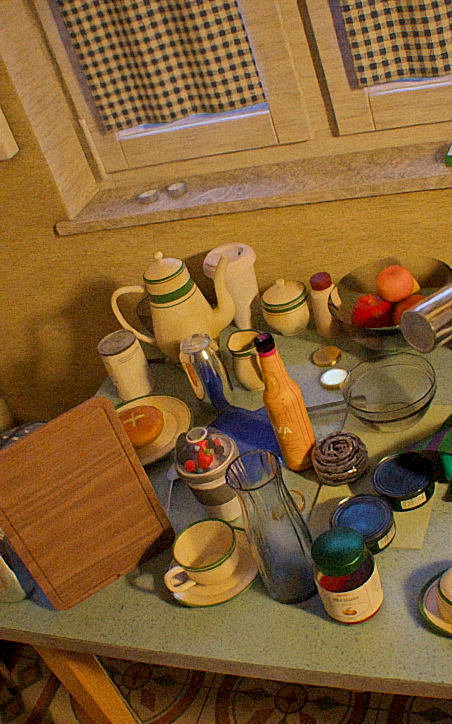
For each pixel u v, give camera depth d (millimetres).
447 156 1384
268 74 1496
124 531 1134
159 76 1543
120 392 1505
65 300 1876
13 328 1993
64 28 1564
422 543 1049
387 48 1383
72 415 1023
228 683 1863
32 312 1936
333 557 938
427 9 1303
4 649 2124
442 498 1101
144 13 1475
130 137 1680
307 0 1384
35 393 2122
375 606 971
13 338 2016
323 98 1514
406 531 1071
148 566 1167
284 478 1228
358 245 1538
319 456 1176
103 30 1532
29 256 1826
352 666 938
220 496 1150
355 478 1167
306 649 977
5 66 1533
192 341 1373
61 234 1737
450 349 1350
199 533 1122
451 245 1474
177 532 1205
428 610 955
